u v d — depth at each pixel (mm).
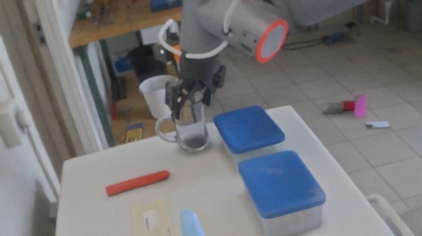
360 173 2295
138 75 2892
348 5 634
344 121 2712
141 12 2016
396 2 4185
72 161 1024
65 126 1948
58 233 828
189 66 778
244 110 968
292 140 982
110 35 1872
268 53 687
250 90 3176
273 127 898
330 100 2942
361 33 3967
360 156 2411
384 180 2235
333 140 2557
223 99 3108
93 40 1862
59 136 2158
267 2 667
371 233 740
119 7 2197
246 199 841
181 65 791
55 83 1791
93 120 2148
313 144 961
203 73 792
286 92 3094
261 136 877
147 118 2607
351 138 2557
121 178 942
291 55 3641
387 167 2313
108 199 890
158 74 2891
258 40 641
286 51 3726
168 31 3065
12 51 1855
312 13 669
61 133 2151
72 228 833
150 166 964
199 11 670
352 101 2865
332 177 866
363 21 4252
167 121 2545
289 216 775
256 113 952
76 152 2051
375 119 2702
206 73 795
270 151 902
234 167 925
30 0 1520
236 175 903
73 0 2231
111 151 1035
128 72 3747
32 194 960
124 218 838
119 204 873
